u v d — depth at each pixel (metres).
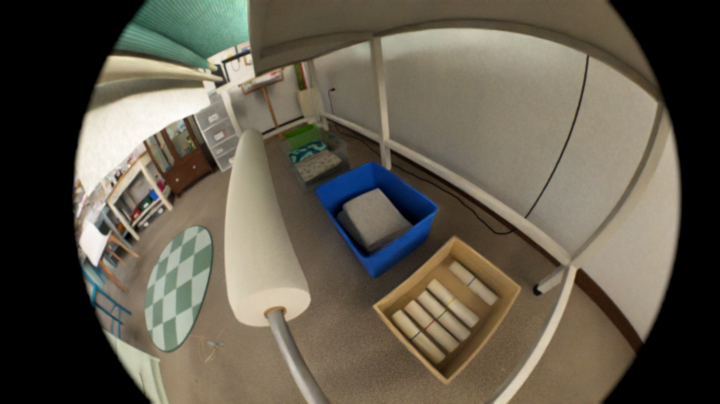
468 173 0.794
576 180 0.350
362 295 0.577
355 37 0.519
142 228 0.956
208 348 0.346
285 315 0.287
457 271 0.555
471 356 0.292
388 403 0.291
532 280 0.494
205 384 0.204
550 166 0.429
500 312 0.381
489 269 0.479
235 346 0.393
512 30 0.219
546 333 0.205
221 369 0.296
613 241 0.229
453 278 0.573
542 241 0.390
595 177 0.277
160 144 0.998
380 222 0.661
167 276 0.562
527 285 0.487
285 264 0.288
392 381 0.349
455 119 0.707
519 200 0.603
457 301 0.475
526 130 0.459
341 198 0.832
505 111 0.495
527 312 0.413
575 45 0.111
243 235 0.293
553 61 0.246
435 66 0.629
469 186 0.591
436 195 0.908
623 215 0.129
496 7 0.157
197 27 0.188
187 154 1.170
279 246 0.318
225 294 0.559
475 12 0.219
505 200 0.669
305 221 0.863
